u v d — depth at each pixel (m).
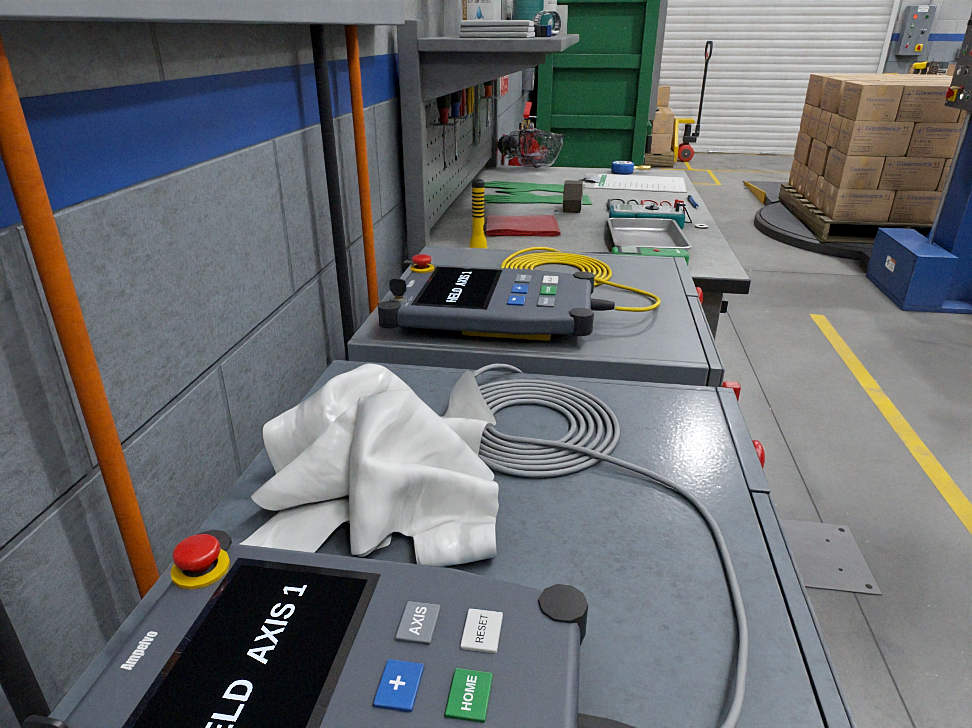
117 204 0.547
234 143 0.718
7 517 0.461
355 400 0.635
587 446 0.668
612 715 0.412
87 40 0.502
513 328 0.870
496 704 0.368
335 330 1.059
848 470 2.281
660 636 0.466
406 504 0.540
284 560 0.467
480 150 2.086
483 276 0.999
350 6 0.883
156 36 0.580
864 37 7.369
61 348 0.498
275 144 0.813
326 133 0.892
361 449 0.519
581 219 1.721
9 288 0.449
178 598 0.436
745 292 1.322
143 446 0.602
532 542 0.551
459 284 0.968
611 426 0.703
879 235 3.910
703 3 7.458
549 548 0.545
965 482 2.221
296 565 0.461
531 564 0.528
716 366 0.843
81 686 0.430
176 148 0.619
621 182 2.118
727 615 0.483
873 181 4.267
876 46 7.382
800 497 2.149
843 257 4.396
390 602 0.433
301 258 0.912
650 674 0.439
